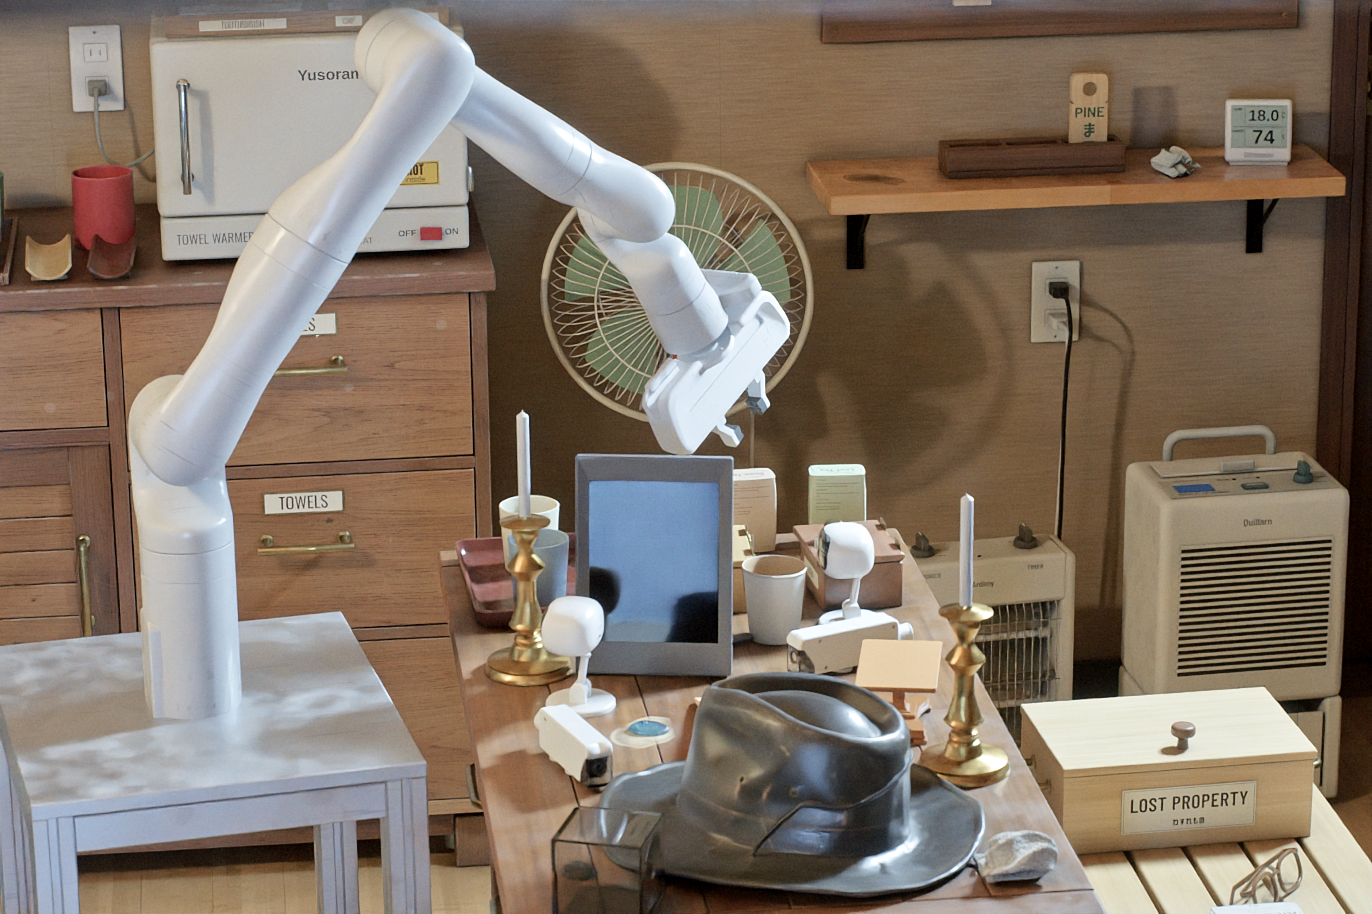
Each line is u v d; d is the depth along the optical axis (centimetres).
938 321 545.9
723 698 340.1
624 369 512.8
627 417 544.6
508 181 532.0
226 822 360.2
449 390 494.5
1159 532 516.4
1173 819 412.8
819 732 333.9
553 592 398.4
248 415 366.7
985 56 534.9
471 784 374.8
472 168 491.3
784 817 332.8
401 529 499.4
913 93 535.2
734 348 398.6
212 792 358.7
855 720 338.5
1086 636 563.7
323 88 485.9
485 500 499.6
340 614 402.7
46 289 482.9
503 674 380.6
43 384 487.6
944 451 552.1
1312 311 552.4
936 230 541.8
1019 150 525.2
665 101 531.3
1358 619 583.2
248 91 484.8
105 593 497.7
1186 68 539.0
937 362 547.8
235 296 363.9
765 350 401.6
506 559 410.0
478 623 397.1
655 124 532.1
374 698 379.5
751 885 329.0
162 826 358.6
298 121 486.8
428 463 497.1
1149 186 521.6
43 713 376.4
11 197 524.1
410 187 491.2
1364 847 519.1
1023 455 553.8
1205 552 516.7
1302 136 544.1
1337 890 403.0
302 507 496.8
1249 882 398.0
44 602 497.6
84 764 363.7
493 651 389.2
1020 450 553.5
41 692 381.9
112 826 357.3
